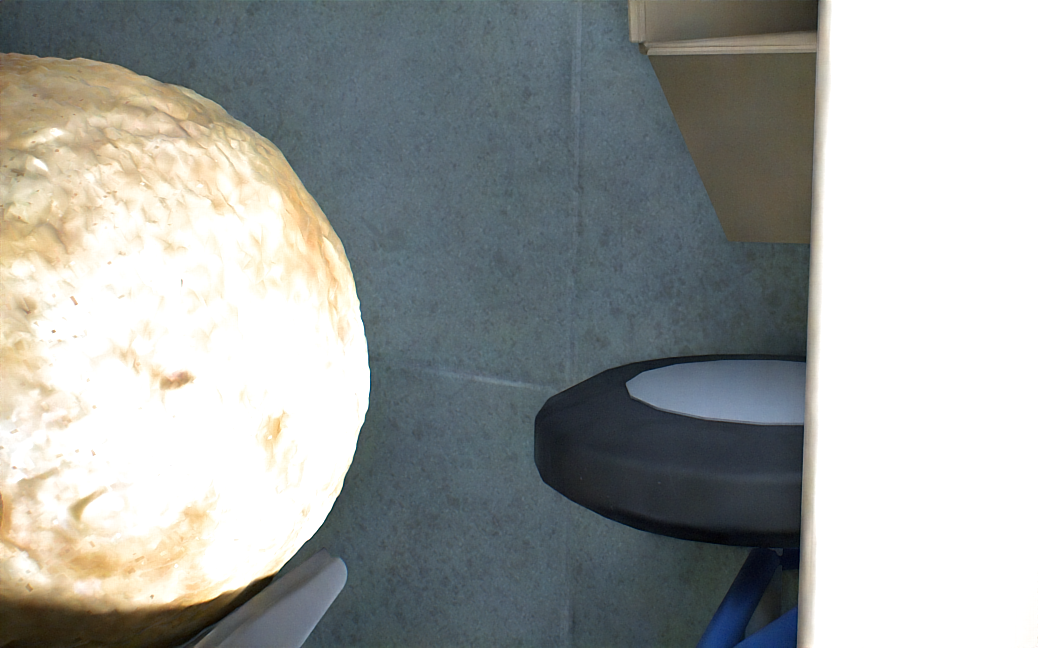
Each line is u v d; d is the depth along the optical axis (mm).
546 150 1099
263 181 149
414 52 1131
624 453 863
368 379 159
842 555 214
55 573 140
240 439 144
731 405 901
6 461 136
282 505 149
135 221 141
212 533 144
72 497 138
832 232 211
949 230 206
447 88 1124
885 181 208
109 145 144
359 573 1177
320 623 1193
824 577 215
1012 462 205
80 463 138
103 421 138
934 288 207
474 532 1140
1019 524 205
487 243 1120
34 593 140
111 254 140
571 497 884
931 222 206
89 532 139
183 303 141
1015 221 203
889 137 208
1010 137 202
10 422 136
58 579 140
